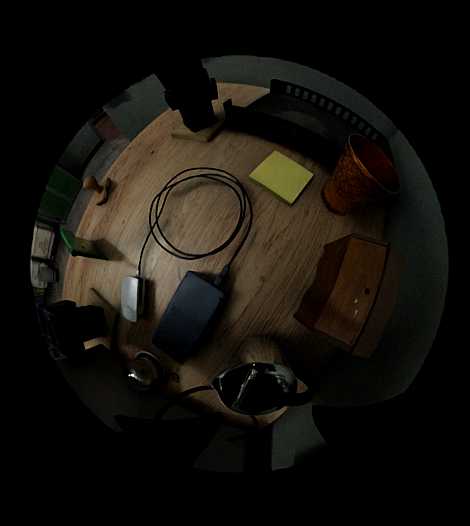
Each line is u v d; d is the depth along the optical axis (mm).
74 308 142
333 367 190
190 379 211
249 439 193
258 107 242
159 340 185
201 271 223
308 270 218
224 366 211
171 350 186
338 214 218
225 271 203
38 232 516
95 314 188
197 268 223
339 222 221
